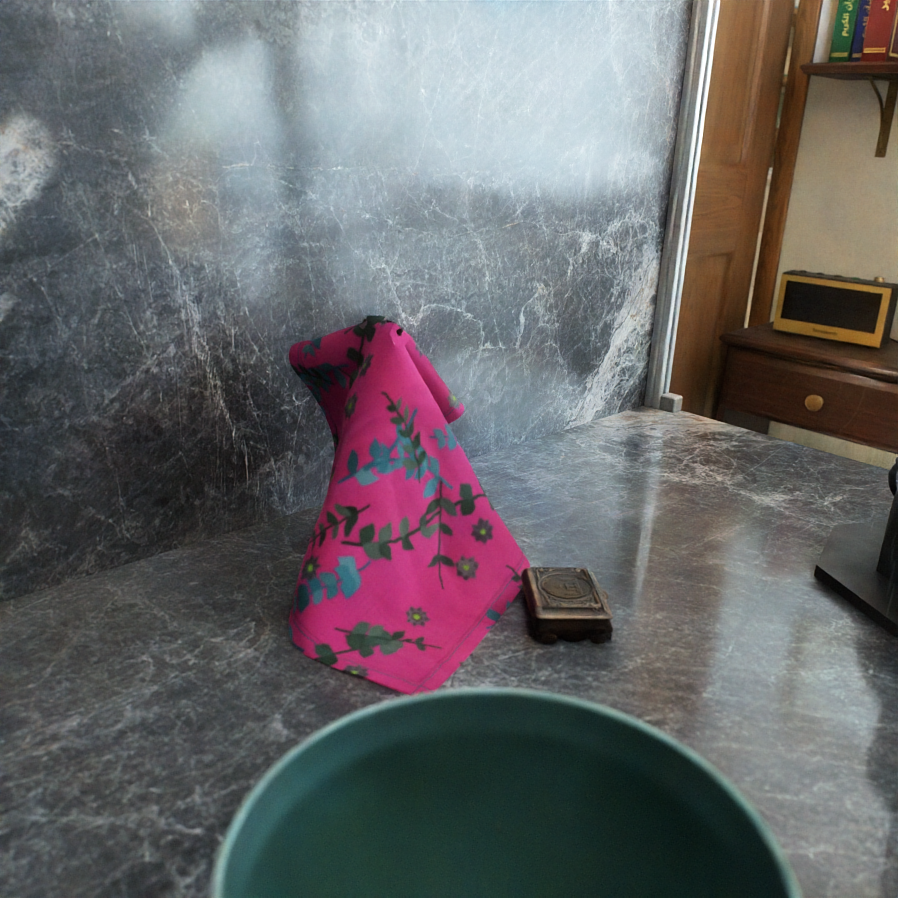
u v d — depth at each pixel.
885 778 0.448
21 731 0.453
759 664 0.540
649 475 0.831
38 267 0.528
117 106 0.534
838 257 2.041
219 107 0.579
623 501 0.770
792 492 0.806
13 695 0.481
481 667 0.524
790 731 0.480
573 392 0.939
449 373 0.799
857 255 2.010
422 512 0.581
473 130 0.738
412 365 0.582
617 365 0.983
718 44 1.825
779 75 2.022
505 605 0.590
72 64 0.510
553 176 0.823
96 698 0.481
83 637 0.536
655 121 0.908
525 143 0.785
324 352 0.620
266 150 0.611
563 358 0.911
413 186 0.710
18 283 0.523
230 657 0.523
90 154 0.531
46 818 0.399
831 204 2.027
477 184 0.759
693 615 0.592
